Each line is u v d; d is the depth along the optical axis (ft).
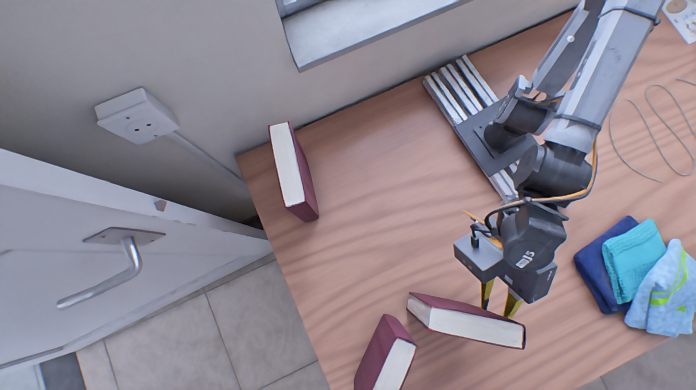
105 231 1.505
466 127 2.567
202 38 1.490
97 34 1.259
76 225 1.346
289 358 4.699
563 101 1.459
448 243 2.529
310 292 2.464
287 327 4.777
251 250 3.908
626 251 2.323
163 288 3.710
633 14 1.298
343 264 2.502
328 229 2.551
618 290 2.337
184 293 4.544
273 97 2.186
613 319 2.424
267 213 2.575
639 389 4.614
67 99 1.478
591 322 2.420
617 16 1.311
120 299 3.185
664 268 2.249
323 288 2.469
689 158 2.650
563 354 2.380
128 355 4.711
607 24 1.333
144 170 2.326
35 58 1.240
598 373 2.356
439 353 2.383
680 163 2.642
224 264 4.169
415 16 1.930
